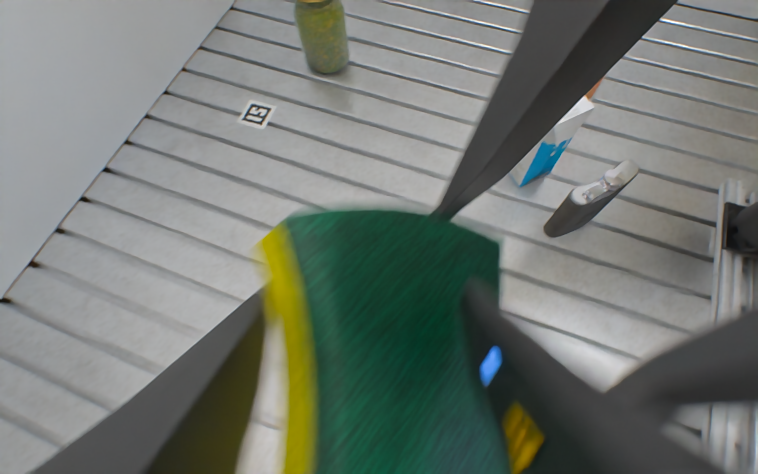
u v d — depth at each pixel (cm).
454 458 9.1
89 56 52.0
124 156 60.1
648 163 56.6
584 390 6.1
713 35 66.2
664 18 68.2
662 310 48.2
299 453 8.5
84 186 57.4
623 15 7.4
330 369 7.9
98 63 53.4
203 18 67.9
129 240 54.3
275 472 42.6
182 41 65.3
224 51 68.4
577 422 5.6
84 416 45.5
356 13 71.2
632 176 45.0
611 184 43.1
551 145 46.9
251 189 57.0
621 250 51.5
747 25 66.9
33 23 45.0
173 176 58.3
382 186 56.5
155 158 59.8
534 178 54.2
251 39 69.4
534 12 7.1
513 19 69.3
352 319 8.5
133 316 50.0
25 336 49.4
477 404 9.9
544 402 6.4
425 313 9.7
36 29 45.4
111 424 5.5
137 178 58.6
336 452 7.5
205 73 66.6
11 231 50.0
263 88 64.7
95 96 54.5
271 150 59.7
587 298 49.9
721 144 57.5
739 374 6.3
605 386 6.2
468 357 10.1
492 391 8.3
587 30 6.7
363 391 8.2
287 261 9.0
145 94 62.0
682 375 6.9
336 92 63.8
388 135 60.1
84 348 48.6
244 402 7.8
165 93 71.4
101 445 5.2
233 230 54.4
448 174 56.9
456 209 9.6
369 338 8.6
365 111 62.1
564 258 51.3
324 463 7.6
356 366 8.2
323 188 56.7
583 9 6.6
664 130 58.8
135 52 58.0
